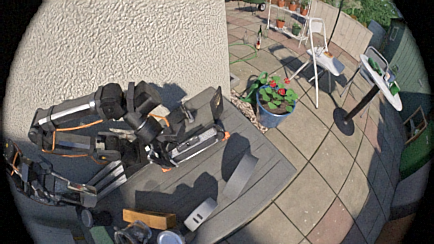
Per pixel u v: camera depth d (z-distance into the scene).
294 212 0.767
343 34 1.489
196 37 0.420
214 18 0.392
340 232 0.563
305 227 0.689
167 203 0.403
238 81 1.309
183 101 0.636
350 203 0.664
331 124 1.046
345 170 0.820
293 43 1.768
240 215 0.368
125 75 0.353
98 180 0.452
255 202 0.382
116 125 0.454
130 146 0.448
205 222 0.366
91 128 0.366
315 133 1.031
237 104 1.256
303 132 1.051
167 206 0.398
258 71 1.446
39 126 0.104
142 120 0.307
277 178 0.409
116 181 0.429
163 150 0.358
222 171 0.445
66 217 0.414
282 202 0.821
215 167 0.451
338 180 0.798
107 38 0.225
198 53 0.484
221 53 0.555
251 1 2.214
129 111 0.269
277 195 0.851
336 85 1.276
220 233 0.347
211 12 0.364
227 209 0.381
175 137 0.310
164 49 0.383
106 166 0.463
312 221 0.698
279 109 0.921
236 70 1.480
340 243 0.504
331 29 1.677
